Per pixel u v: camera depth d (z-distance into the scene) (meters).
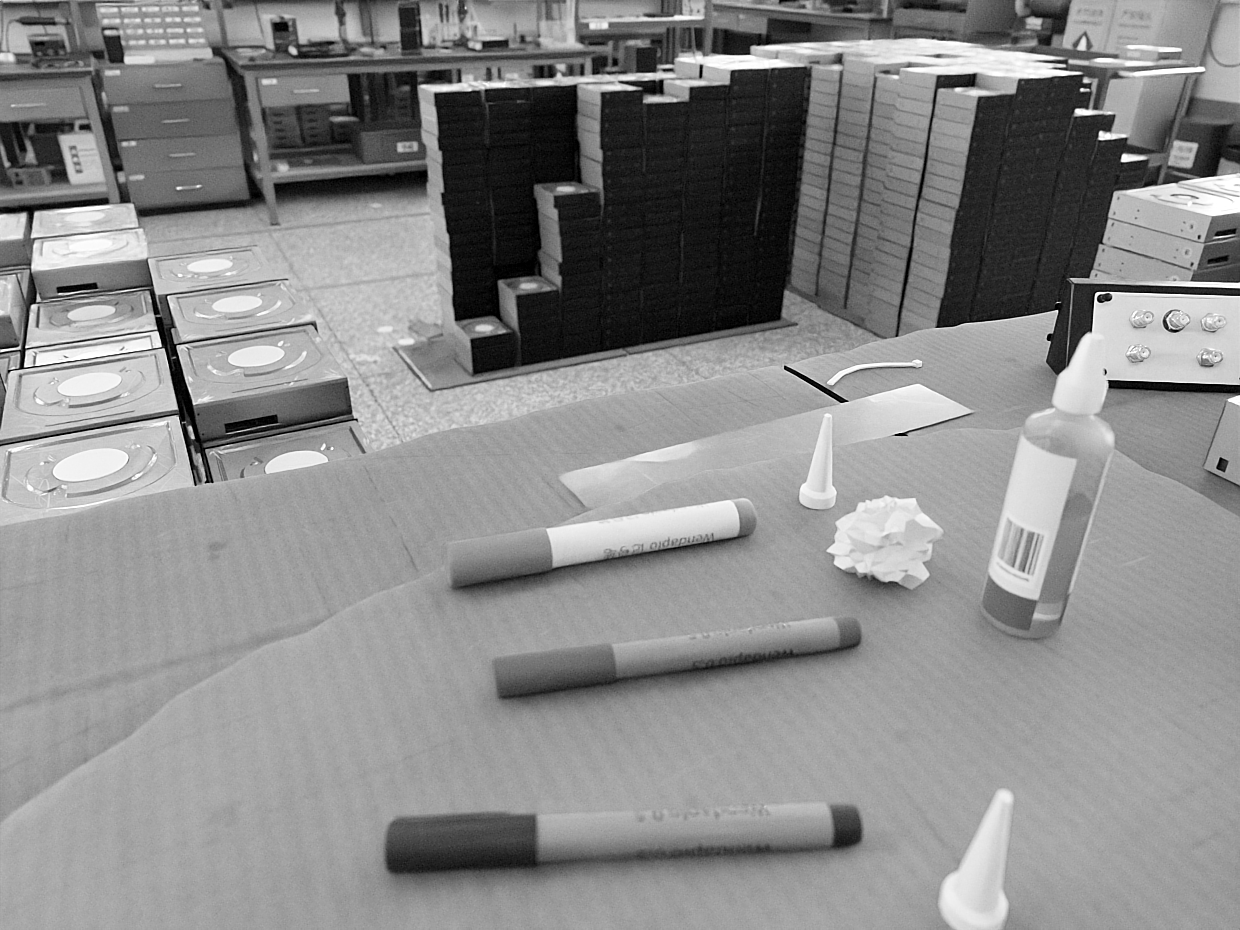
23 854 0.277
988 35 6.245
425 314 3.558
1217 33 5.305
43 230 1.405
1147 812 0.291
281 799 0.294
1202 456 0.510
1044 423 0.352
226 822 0.286
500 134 2.908
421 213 4.897
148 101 4.532
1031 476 0.337
